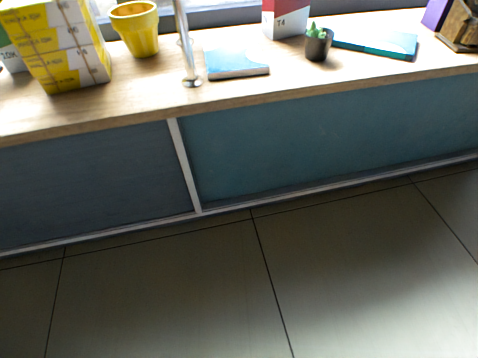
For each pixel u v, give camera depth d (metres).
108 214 0.698
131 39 0.576
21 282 0.748
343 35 0.639
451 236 0.814
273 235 0.835
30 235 0.689
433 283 0.724
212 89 0.522
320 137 0.693
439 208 0.883
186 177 0.653
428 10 0.693
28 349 0.636
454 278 0.730
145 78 0.557
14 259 0.795
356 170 0.845
